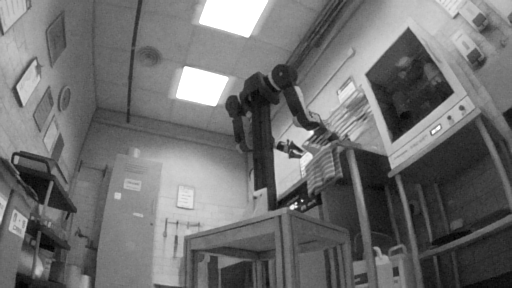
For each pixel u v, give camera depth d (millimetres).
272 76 1163
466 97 714
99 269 2070
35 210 1675
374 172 1290
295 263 575
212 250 901
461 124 715
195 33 2563
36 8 1068
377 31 1789
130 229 2445
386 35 1689
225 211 3481
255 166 1026
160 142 3598
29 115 1412
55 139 2034
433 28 1263
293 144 1380
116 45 2548
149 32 2477
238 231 711
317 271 1087
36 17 1113
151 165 2929
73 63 2066
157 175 2901
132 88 3160
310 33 2620
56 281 1500
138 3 2013
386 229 1322
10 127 1159
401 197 948
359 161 1178
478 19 859
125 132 3425
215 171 3741
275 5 2324
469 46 941
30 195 993
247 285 1972
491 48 874
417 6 1386
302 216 678
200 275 2879
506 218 502
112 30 2365
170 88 3237
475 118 667
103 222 2341
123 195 2596
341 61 2219
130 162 2827
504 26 778
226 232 742
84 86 2609
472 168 965
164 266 2755
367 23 1913
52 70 1638
